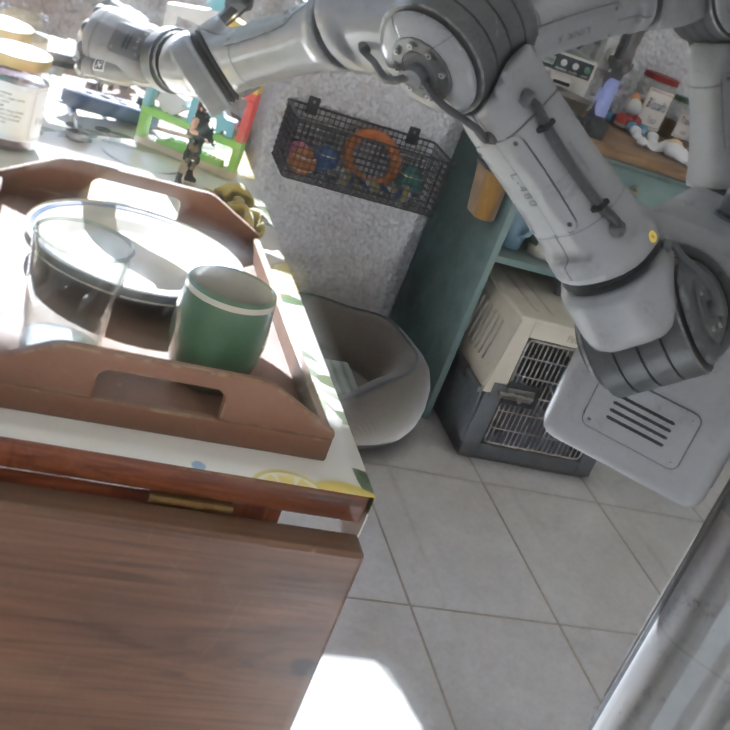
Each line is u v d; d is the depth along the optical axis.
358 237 2.725
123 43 1.071
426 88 0.745
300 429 0.795
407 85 0.764
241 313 0.797
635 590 2.345
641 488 2.829
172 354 0.825
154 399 0.796
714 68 1.140
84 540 0.719
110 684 0.788
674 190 2.582
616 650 2.112
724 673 1.032
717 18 1.105
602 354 0.845
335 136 2.392
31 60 1.142
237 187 1.235
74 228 0.986
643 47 2.894
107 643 0.768
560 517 2.526
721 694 1.040
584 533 2.497
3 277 0.888
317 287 2.769
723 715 1.053
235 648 0.798
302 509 0.788
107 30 1.081
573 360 0.998
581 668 2.021
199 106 1.252
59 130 1.312
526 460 2.684
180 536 0.736
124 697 0.797
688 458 0.967
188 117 1.350
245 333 0.806
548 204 0.786
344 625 1.886
